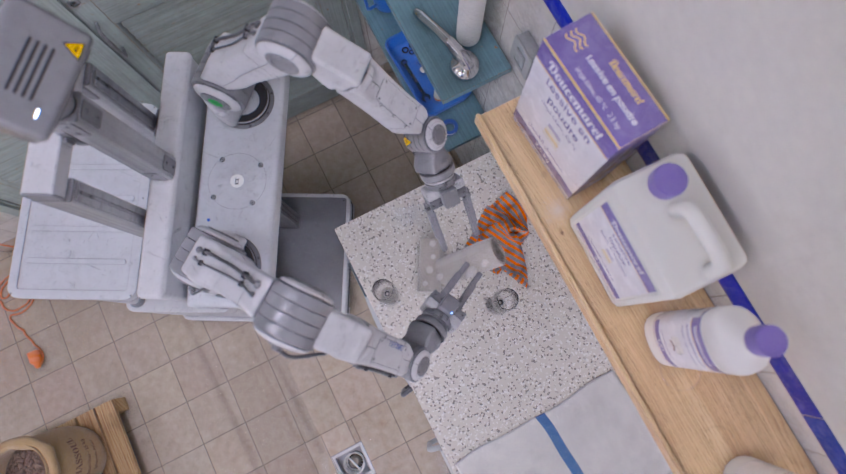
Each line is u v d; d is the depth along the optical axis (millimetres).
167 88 1031
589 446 1350
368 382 2257
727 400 895
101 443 2083
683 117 768
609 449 1348
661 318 859
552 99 800
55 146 776
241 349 2288
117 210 907
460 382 1386
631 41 798
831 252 629
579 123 761
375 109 831
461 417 1369
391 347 828
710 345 708
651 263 711
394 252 1454
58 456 1858
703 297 929
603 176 935
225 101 984
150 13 1545
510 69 1281
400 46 1703
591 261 920
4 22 567
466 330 1412
